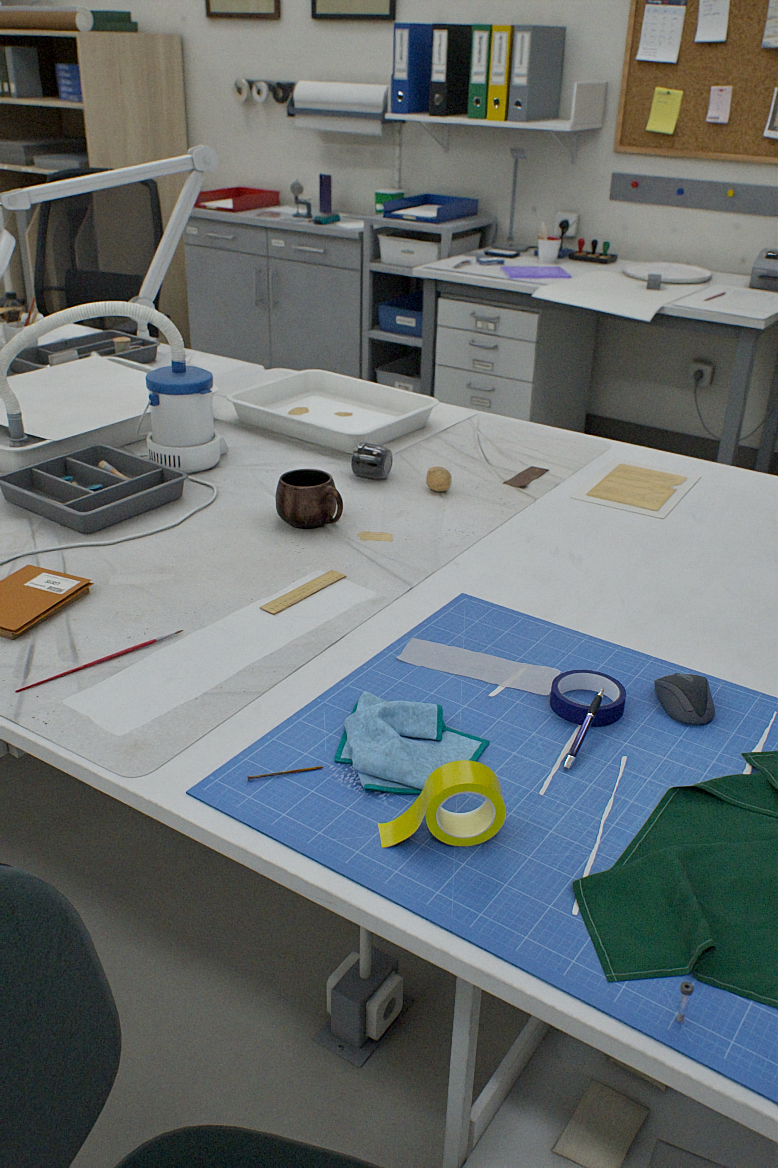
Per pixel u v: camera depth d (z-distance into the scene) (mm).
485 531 1829
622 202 4075
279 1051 1760
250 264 4694
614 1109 1291
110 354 2676
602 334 4324
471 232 4428
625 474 2080
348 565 1700
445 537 1804
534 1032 1368
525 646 1481
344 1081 1712
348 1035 1760
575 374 4164
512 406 3932
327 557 1724
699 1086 873
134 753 1246
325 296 4533
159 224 3499
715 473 2103
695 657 1471
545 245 3997
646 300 3493
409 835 1103
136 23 4930
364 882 1062
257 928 2001
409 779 1182
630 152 3971
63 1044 982
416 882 1063
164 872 2128
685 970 968
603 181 4085
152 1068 1726
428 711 1286
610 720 1313
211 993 1863
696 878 1061
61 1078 983
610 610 1587
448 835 1104
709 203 3895
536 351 3804
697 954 957
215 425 2292
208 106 4982
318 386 2486
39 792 2342
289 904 2057
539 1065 1377
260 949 1955
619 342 4297
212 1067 1730
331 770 1222
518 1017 1832
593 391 4442
